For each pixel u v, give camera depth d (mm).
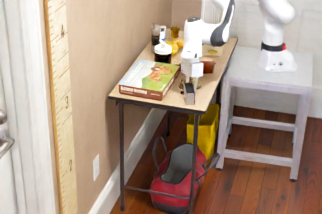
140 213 3255
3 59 2039
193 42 2783
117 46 2999
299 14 3853
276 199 3382
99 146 2966
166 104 2828
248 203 3347
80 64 2553
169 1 3893
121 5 2961
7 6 1950
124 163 3394
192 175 3023
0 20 1969
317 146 3866
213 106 3729
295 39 3939
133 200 3352
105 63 2863
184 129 4019
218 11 3909
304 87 3225
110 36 2873
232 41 3494
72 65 2468
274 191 3446
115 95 2896
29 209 2358
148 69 3026
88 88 2691
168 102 2845
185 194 3176
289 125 3817
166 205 3224
